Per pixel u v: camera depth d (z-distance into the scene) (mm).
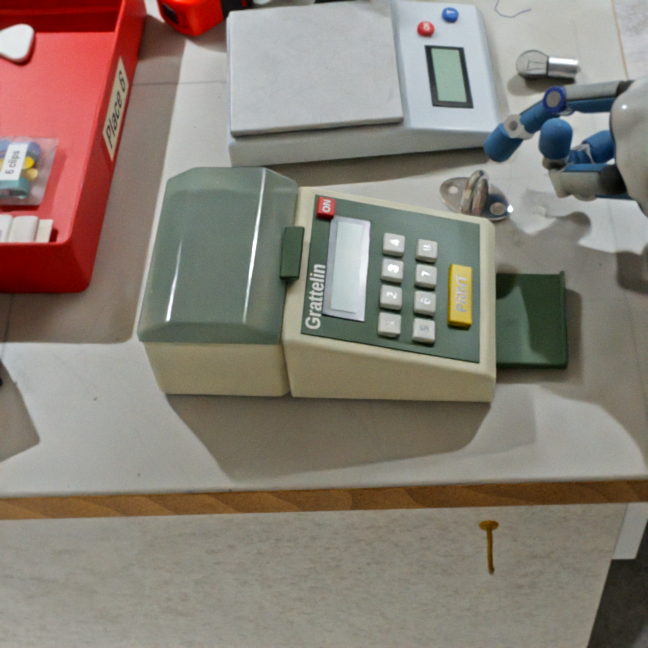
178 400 773
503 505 745
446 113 866
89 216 826
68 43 973
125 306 819
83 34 978
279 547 870
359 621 983
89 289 830
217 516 830
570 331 780
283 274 729
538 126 806
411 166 873
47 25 987
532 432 740
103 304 822
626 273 804
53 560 891
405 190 860
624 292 795
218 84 937
